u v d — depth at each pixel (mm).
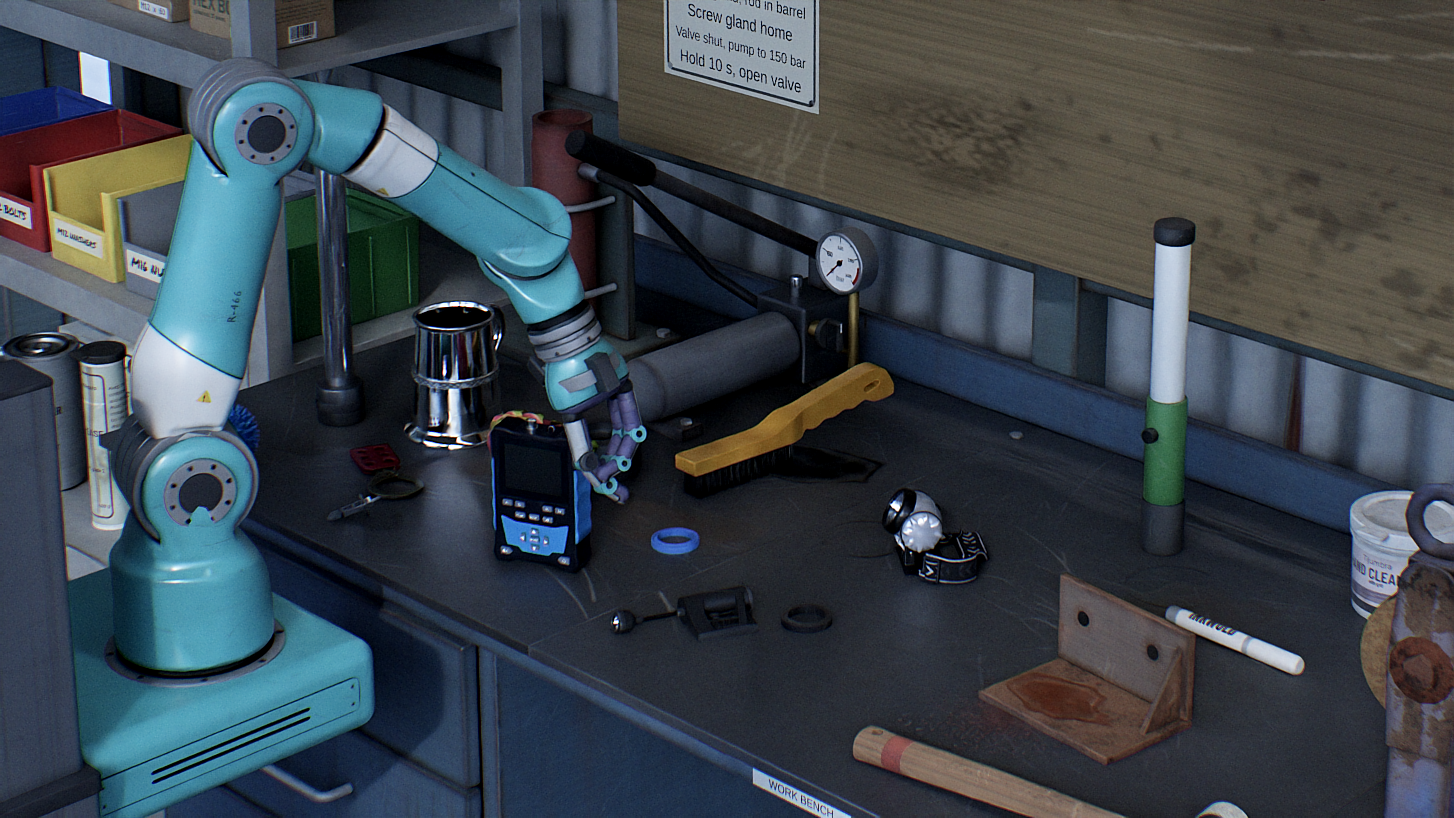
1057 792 2197
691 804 2832
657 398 2913
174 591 2324
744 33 3125
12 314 4113
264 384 3063
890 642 2496
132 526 2356
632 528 2719
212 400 2307
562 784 2692
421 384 2898
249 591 2358
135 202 3447
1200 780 2271
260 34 3101
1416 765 2177
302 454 2883
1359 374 2753
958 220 2960
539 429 2611
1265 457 2762
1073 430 2928
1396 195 2578
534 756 2657
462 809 2652
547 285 2436
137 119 3768
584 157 2794
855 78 3022
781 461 2849
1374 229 2602
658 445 2911
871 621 2535
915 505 2621
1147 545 2668
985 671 2446
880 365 3105
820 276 3027
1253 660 2468
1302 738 2337
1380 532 2501
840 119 3050
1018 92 2867
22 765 2172
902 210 3014
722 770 2855
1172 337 2607
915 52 2954
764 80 3119
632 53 3261
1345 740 2334
